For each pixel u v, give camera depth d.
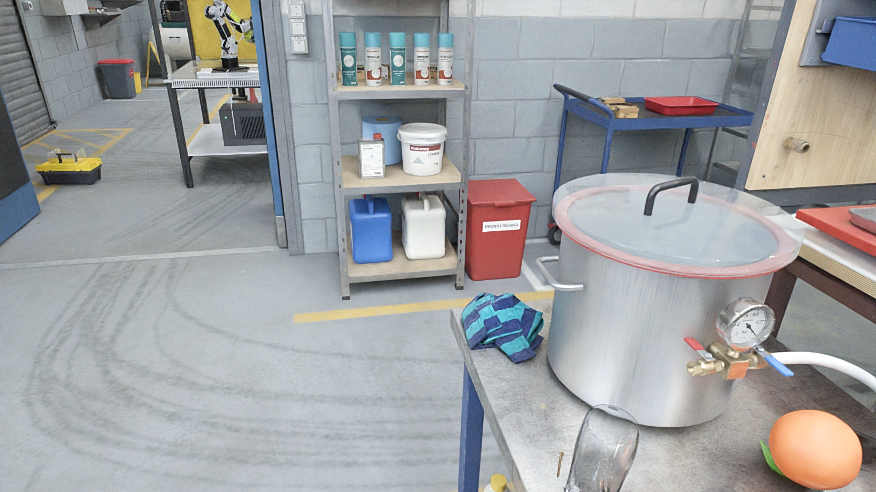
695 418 0.775
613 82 2.861
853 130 1.111
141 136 5.082
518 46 2.681
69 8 5.468
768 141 1.080
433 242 2.595
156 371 2.015
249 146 3.980
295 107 2.586
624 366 0.756
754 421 0.807
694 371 0.672
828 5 0.968
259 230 3.190
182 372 2.013
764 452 0.744
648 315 0.710
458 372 2.044
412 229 2.544
